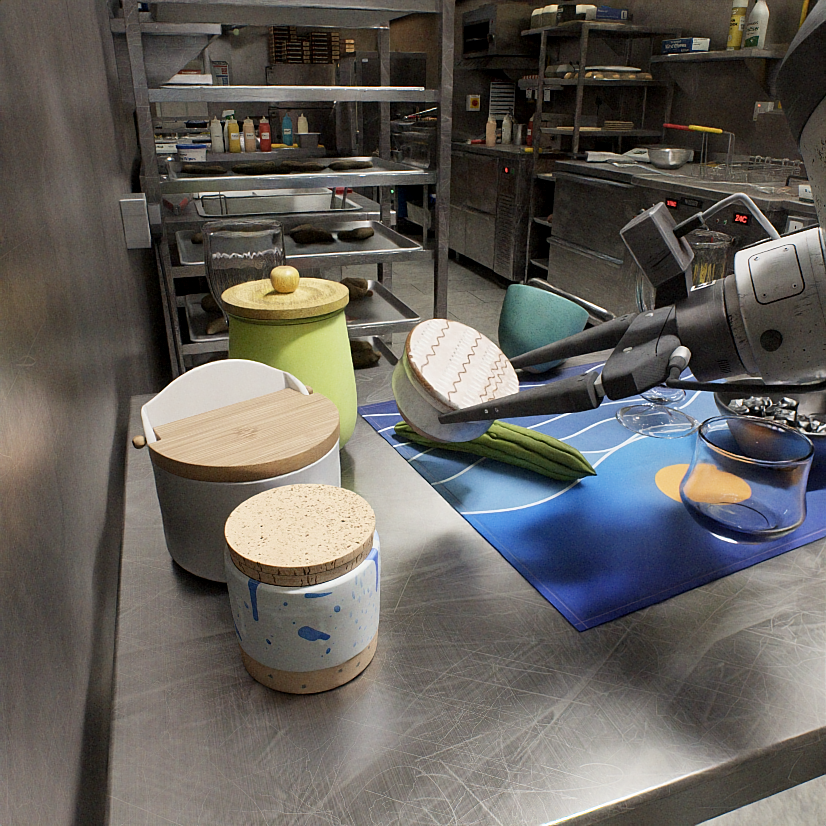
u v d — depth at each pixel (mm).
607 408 744
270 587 357
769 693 388
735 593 468
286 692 388
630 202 3152
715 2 3480
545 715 375
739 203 2477
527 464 601
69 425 438
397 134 6487
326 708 379
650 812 337
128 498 575
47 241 446
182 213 1974
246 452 443
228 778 338
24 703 260
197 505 444
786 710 377
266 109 8519
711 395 778
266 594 357
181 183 1350
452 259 5640
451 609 453
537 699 385
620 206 3226
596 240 3446
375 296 1908
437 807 325
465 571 490
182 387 489
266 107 8510
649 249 422
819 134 307
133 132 2382
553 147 4362
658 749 355
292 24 1644
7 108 372
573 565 494
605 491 588
